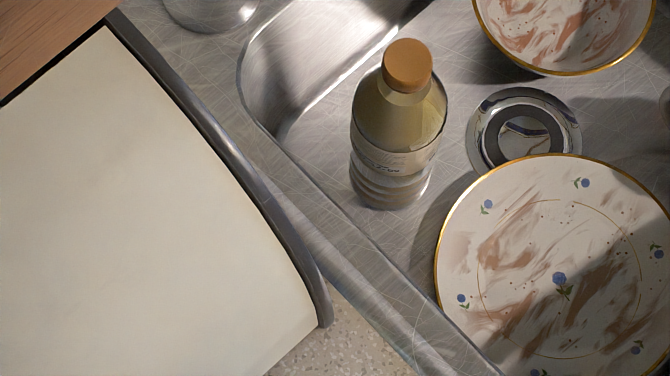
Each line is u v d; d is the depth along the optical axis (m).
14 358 0.774
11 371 0.775
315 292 0.873
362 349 0.930
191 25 0.988
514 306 1.098
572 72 1.094
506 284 1.103
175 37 0.991
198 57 0.987
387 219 1.124
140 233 0.792
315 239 0.948
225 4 0.991
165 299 0.807
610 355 1.084
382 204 1.110
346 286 0.938
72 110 0.786
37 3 0.352
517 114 1.152
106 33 0.798
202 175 0.802
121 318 0.797
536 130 1.145
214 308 0.827
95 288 0.786
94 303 0.788
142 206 0.791
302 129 1.145
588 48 1.158
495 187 1.117
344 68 1.158
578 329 1.093
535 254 1.111
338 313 0.937
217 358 0.849
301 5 1.016
